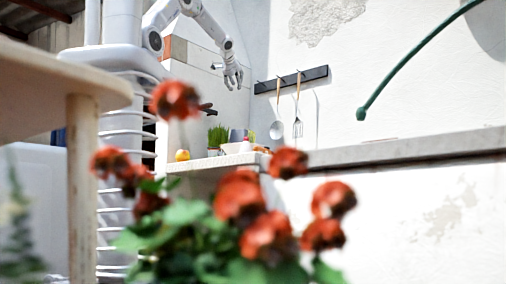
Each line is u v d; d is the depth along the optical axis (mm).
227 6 2866
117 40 1571
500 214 1106
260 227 504
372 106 2248
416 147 1231
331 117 2409
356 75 2307
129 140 1568
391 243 1296
